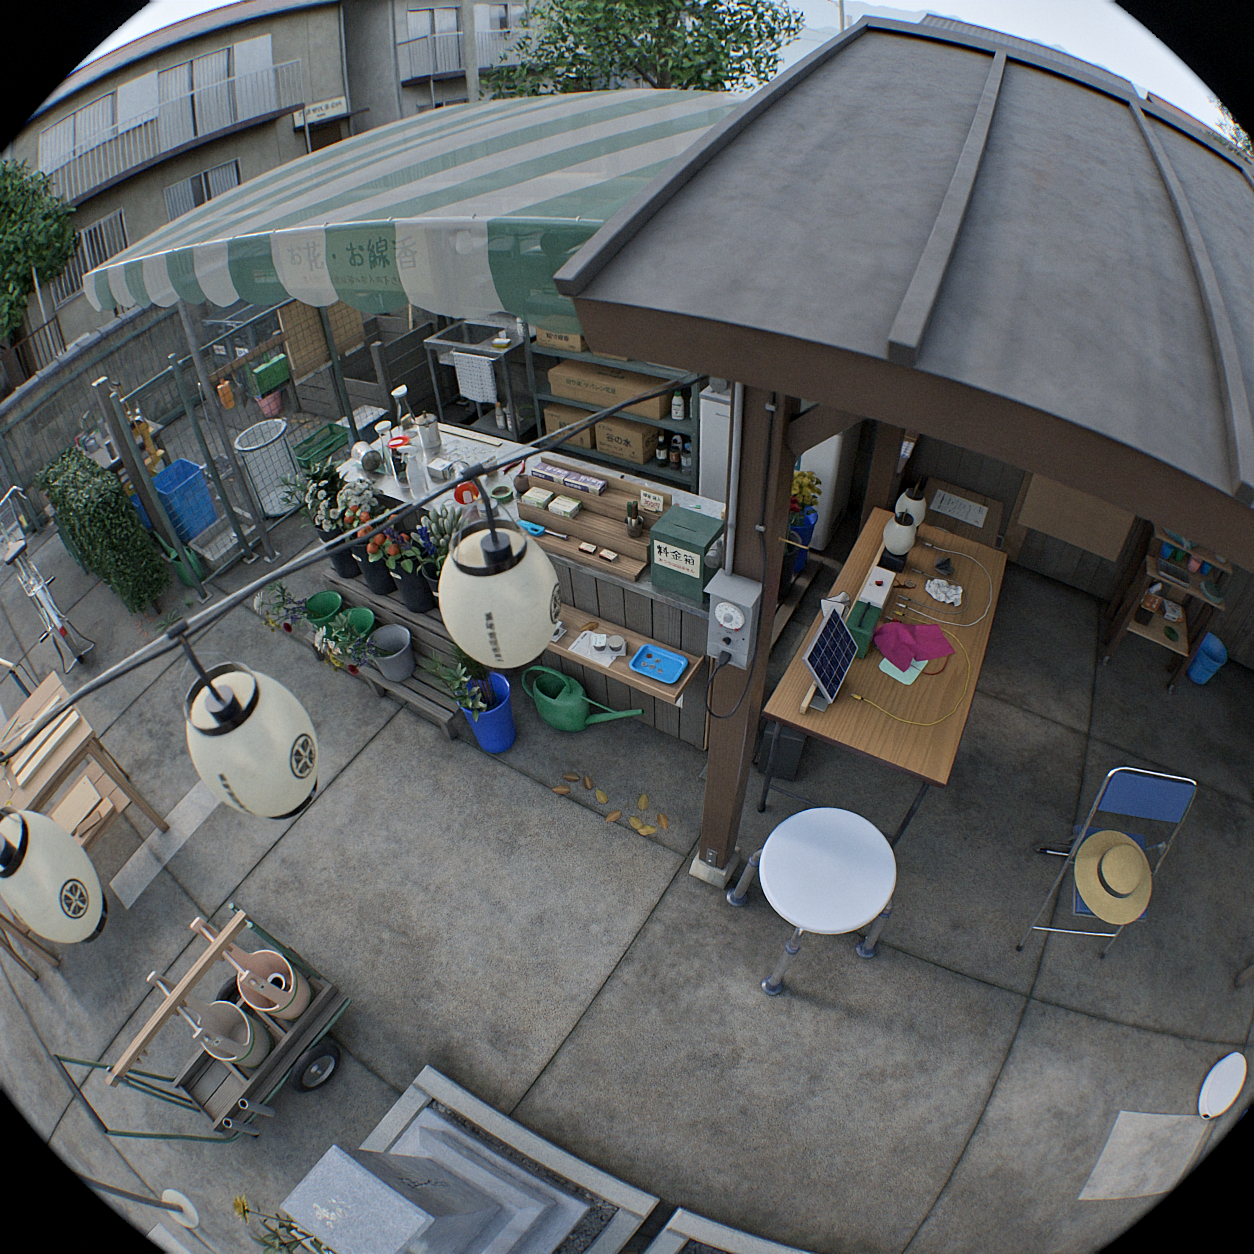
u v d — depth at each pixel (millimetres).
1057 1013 1979
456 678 2560
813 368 753
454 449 3229
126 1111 1616
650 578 2512
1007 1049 1923
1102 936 2168
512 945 2395
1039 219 765
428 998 2232
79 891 634
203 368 3111
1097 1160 1421
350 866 2621
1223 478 524
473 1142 1553
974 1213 1434
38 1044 1679
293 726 804
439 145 2117
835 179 874
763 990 2229
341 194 1719
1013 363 643
